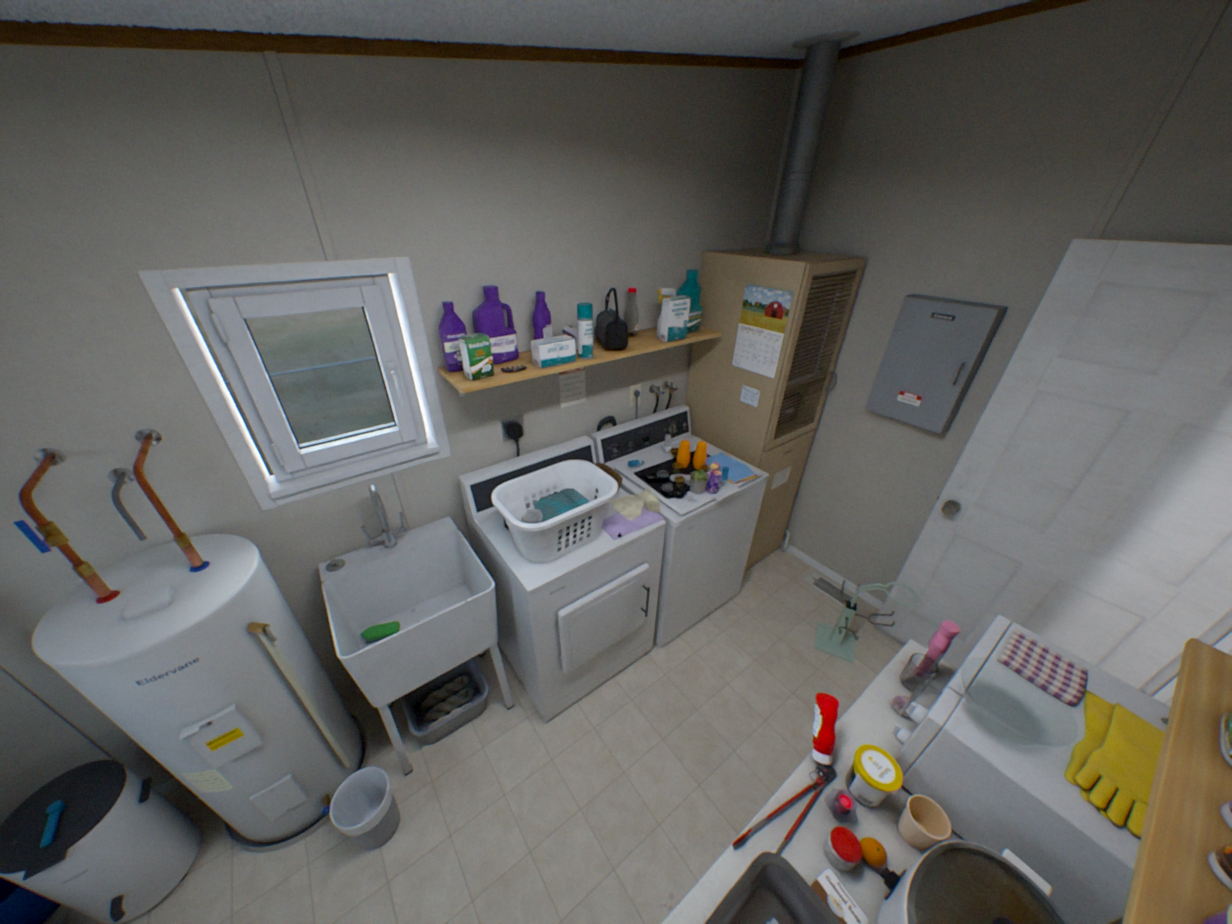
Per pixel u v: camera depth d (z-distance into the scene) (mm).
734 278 2114
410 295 1518
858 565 2651
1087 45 1406
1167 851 589
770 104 2093
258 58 1088
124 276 1112
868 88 1897
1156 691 1677
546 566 1643
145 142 1041
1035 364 1619
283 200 1227
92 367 1148
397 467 1761
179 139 1069
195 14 930
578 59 1509
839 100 1996
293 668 1451
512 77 1424
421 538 1856
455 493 1985
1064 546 1723
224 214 1170
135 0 846
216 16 947
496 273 1667
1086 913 790
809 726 2028
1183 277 1304
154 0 848
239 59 1071
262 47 1079
